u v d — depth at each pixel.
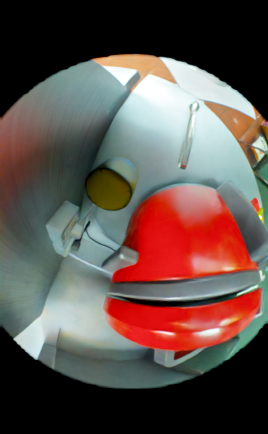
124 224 0.336
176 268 0.080
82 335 0.223
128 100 0.097
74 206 0.192
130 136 0.154
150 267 0.095
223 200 0.123
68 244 0.236
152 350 0.245
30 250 0.113
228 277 0.053
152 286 0.079
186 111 0.092
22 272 0.091
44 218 0.134
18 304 0.062
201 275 0.067
